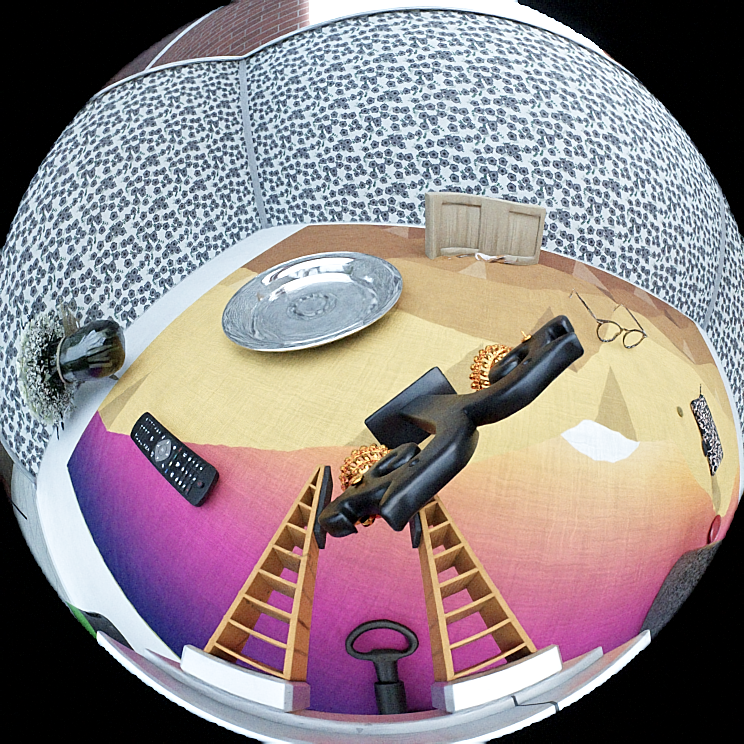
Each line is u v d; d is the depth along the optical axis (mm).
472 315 392
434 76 361
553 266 528
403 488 55
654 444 188
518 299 421
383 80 411
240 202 769
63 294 261
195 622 110
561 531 165
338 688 80
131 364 390
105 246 357
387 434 155
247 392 316
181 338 424
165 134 342
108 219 329
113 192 299
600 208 433
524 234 471
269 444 263
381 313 347
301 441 264
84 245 283
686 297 363
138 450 251
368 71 391
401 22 191
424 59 317
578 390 273
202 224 660
